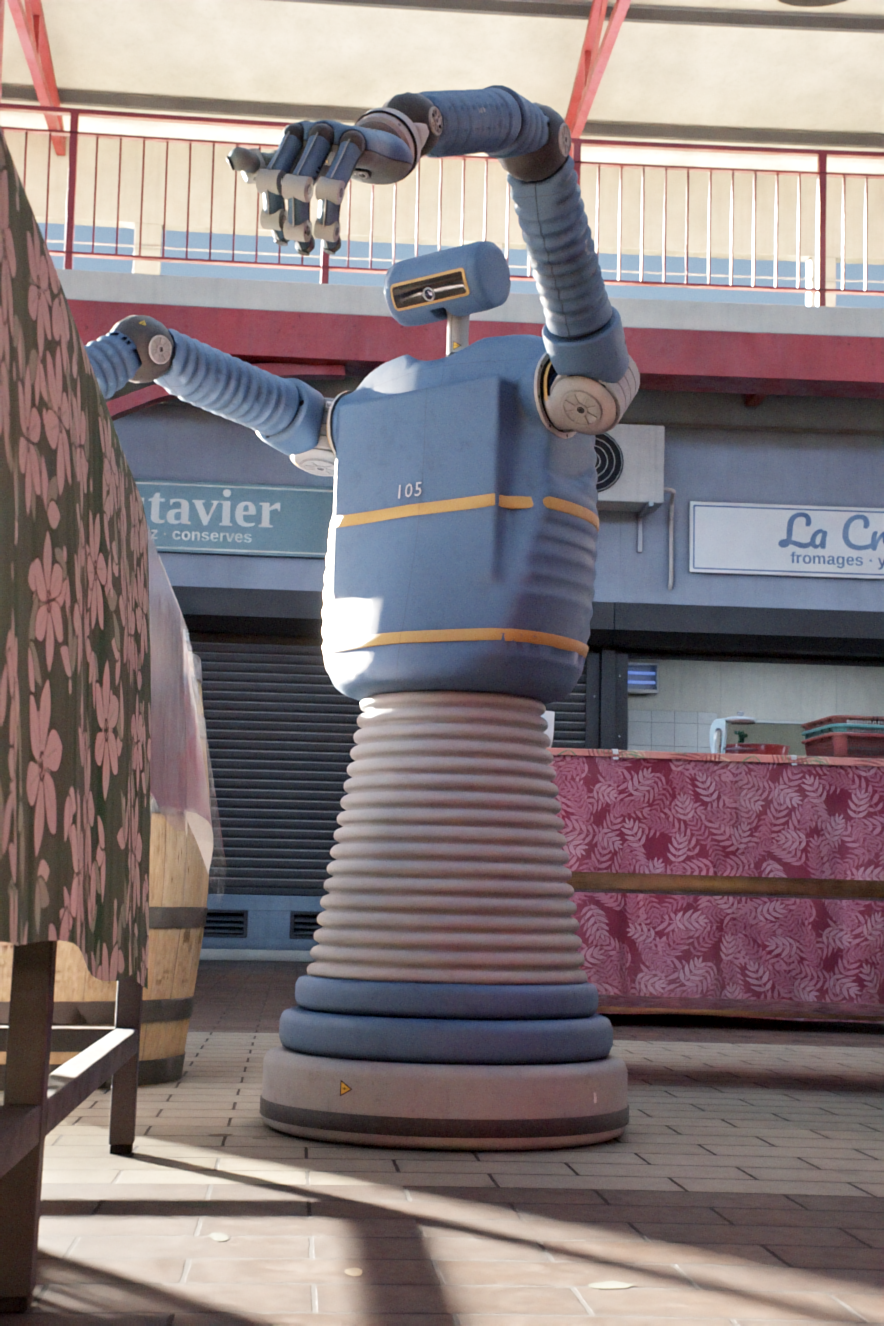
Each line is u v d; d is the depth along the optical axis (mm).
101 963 1487
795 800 6020
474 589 2912
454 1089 2693
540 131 2565
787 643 12303
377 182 2197
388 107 2261
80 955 3457
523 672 2905
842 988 5919
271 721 12213
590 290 2791
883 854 6022
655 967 5888
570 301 2795
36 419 1143
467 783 2875
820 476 12641
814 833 6012
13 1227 1604
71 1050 2609
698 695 15469
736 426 12611
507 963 2808
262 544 12245
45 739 1157
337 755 12204
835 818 6028
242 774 12136
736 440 12631
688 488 12558
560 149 2621
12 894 959
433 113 2268
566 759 5985
